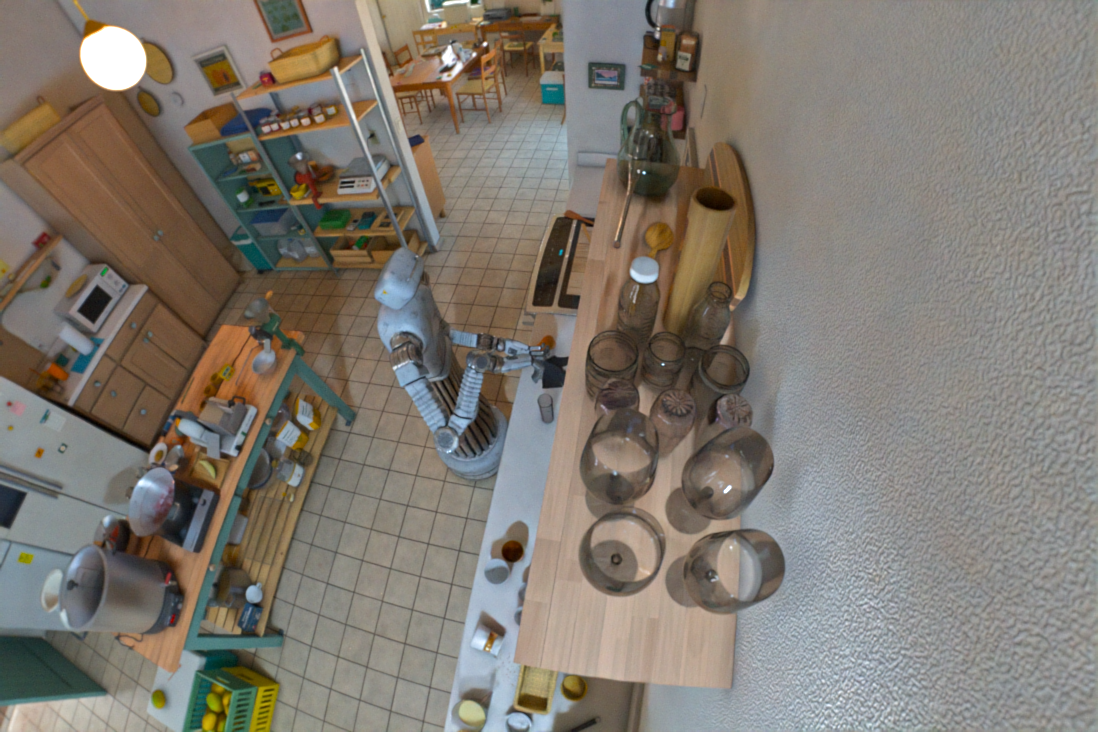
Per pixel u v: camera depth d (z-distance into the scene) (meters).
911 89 0.246
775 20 0.554
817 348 0.436
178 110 2.249
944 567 0.200
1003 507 0.164
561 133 4.541
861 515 0.308
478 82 4.542
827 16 0.372
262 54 1.941
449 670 1.975
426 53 4.589
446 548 2.316
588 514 0.634
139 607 1.101
